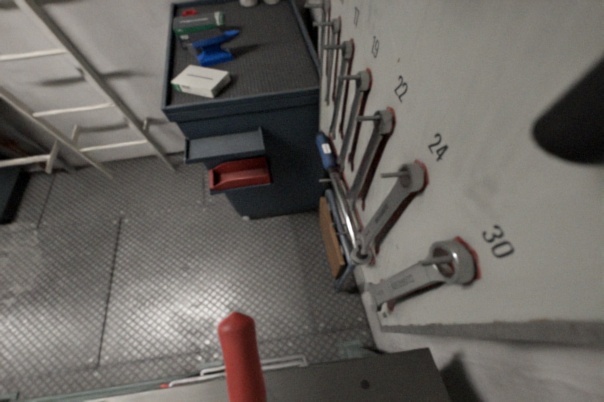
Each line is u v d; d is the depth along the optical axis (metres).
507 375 0.394
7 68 1.236
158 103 1.525
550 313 0.175
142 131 1.497
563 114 0.095
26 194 1.798
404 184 0.316
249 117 0.836
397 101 0.320
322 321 1.308
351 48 0.421
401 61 0.292
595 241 0.140
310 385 0.448
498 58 0.174
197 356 1.259
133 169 1.861
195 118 0.805
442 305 0.316
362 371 0.454
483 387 0.461
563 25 0.134
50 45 1.173
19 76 1.277
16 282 1.489
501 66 0.173
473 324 0.257
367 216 0.548
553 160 0.153
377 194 0.460
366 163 0.424
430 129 0.265
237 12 1.050
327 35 0.558
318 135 0.744
